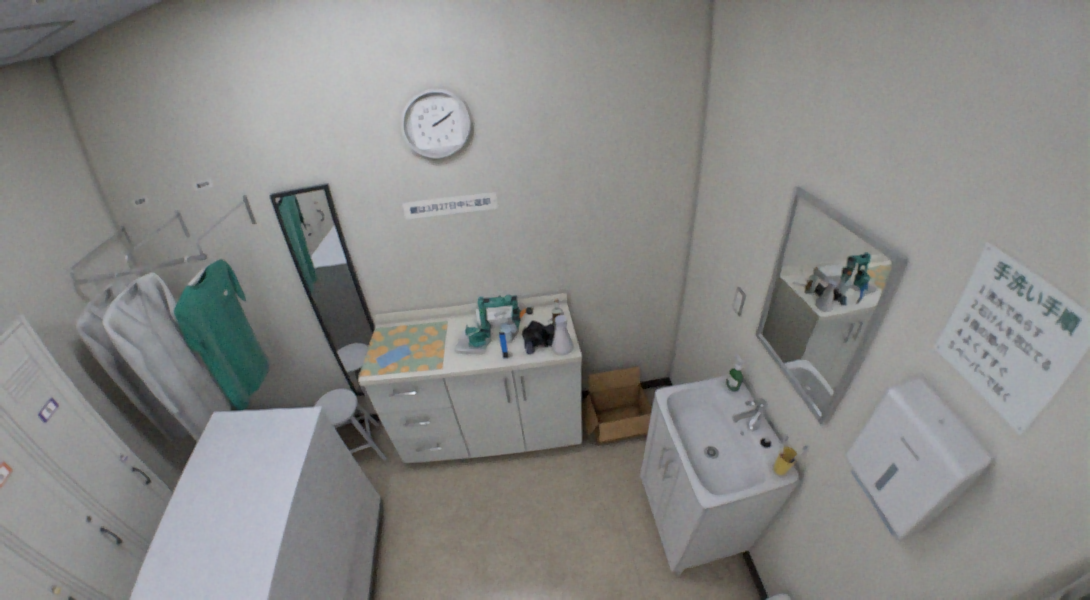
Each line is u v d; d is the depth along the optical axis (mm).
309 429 1490
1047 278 497
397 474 2308
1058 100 415
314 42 1390
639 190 2029
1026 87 472
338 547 1446
